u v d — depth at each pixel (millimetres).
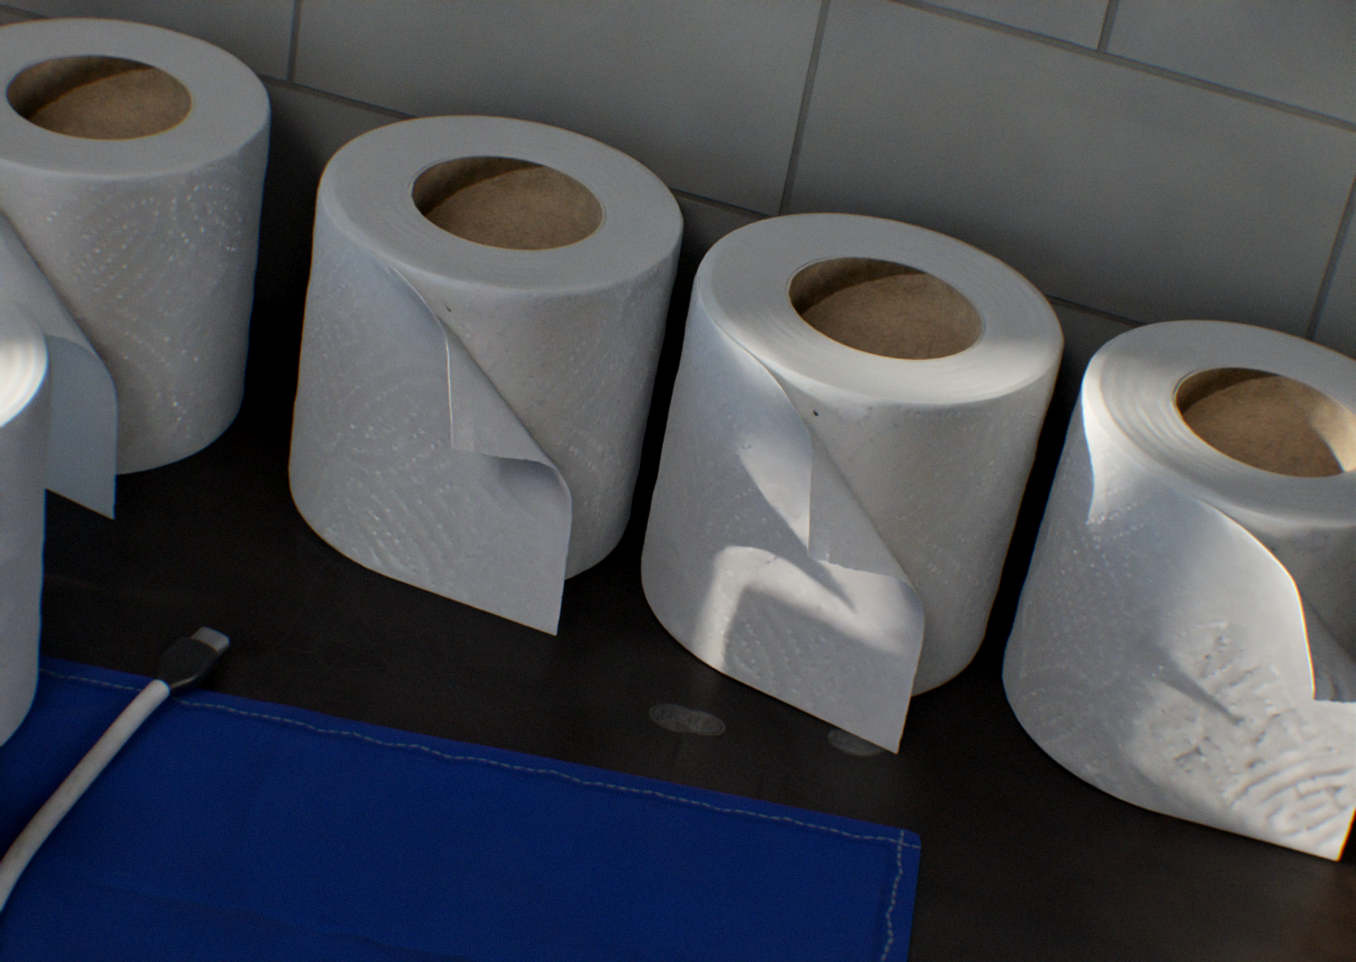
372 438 739
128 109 790
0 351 646
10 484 631
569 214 769
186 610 732
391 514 747
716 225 805
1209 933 690
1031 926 683
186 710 698
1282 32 728
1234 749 710
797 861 688
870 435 696
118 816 662
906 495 707
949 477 708
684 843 687
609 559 781
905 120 772
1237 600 688
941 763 730
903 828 706
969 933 677
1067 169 765
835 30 764
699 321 720
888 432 696
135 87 786
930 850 701
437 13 796
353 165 748
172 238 742
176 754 684
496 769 698
